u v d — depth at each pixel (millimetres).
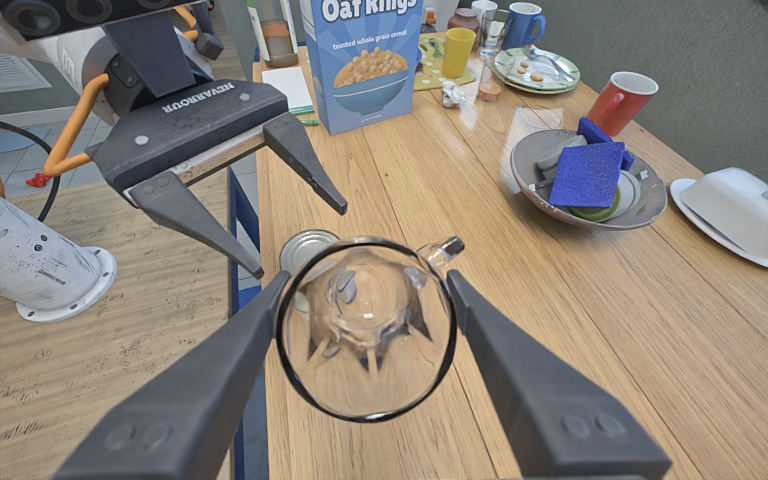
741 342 360
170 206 141
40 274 366
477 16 814
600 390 65
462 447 296
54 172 148
